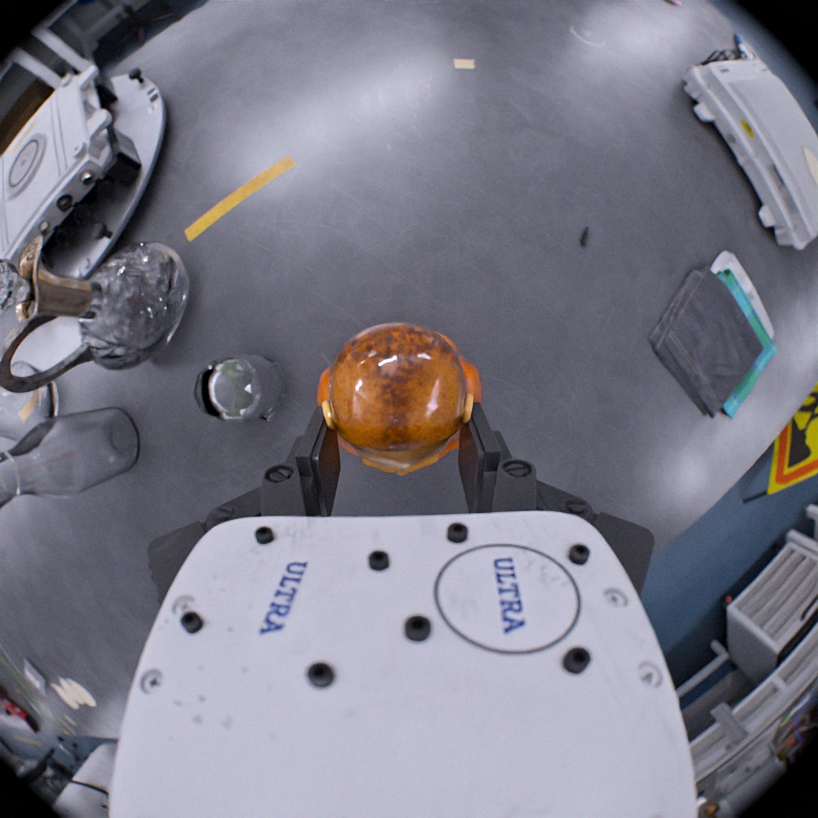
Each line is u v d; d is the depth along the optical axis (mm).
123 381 410
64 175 264
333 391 125
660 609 1380
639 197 374
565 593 60
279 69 354
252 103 362
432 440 120
